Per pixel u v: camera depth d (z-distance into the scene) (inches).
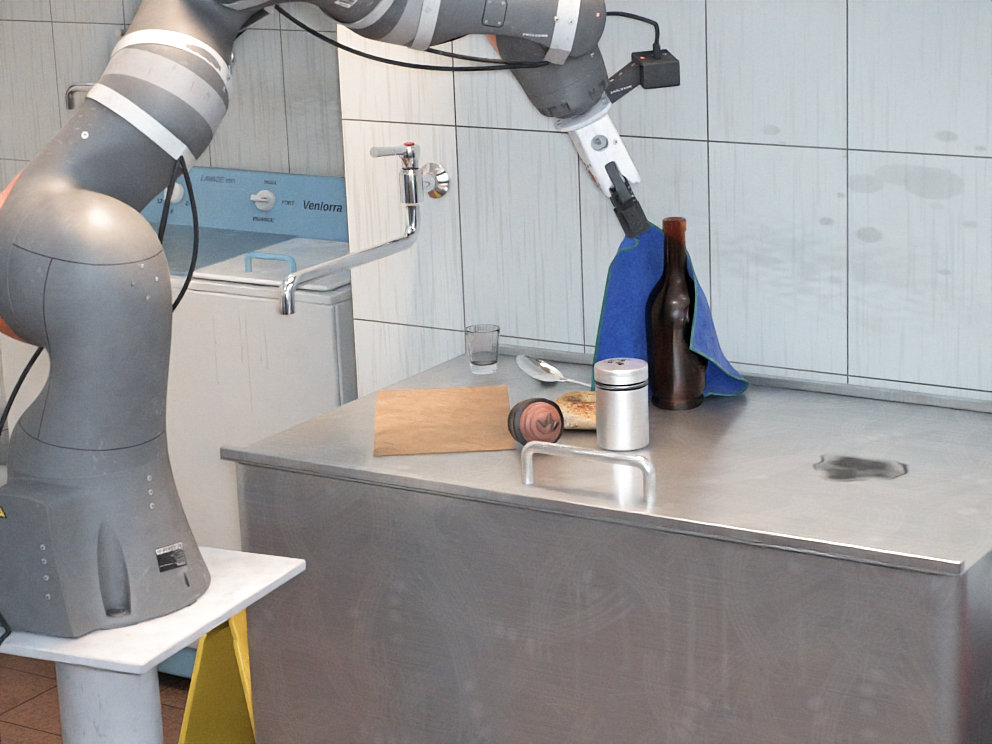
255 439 164.16
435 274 132.83
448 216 131.37
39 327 94.26
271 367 161.77
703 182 122.12
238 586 100.30
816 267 119.79
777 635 97.16
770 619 97.15
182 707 171.94
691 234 123.26
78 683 99.42
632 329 116.69
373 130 132.73
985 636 95.52
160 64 97.12
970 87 113.01
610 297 115.59
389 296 134.97
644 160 123.71
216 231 179.18
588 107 111.44
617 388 108.84
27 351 174.18
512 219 129.11
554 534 102.04
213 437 166.25
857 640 95.16
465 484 103.98
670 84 111.61
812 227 119.36
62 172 96.65
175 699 173.46
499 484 105.46
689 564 98.65
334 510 108.47
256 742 115.04
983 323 115.60
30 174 96.81
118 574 96.63
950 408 114.40
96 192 97.65
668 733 101.34
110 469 95.85
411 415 116.86
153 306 94.51
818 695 96.79
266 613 112.33
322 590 110.06
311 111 179.30
